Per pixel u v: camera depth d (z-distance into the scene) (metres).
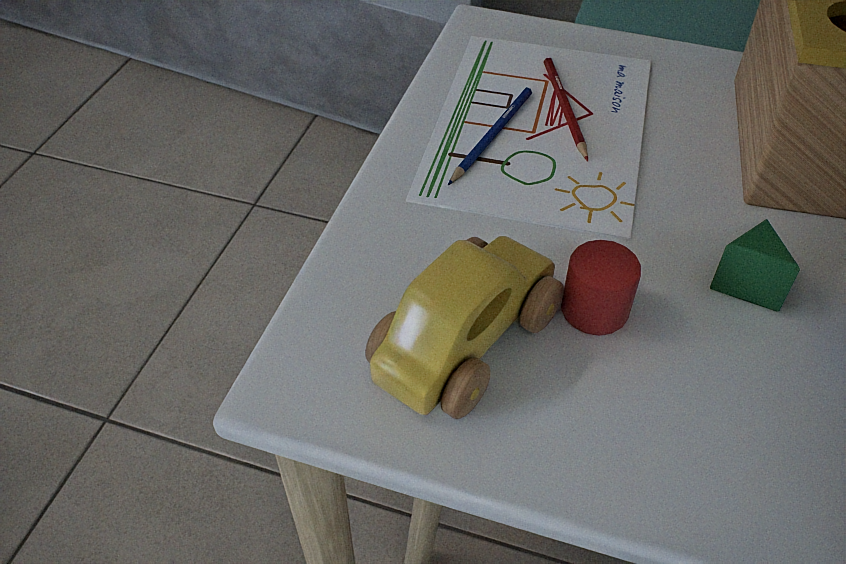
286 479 0.489
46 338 1.047
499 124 0.582
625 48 0.665
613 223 0.522
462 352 0.409
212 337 1.048
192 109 1.380
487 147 0.575
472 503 0.397
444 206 0.534
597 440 0.417
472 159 0.558
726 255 0.463
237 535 0.866
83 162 1.287
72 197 1.231
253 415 0.428
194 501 0.893
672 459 0.409
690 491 0.397
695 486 0.399
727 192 0.546
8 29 1.561
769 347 0.457
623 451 0.413
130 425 0.960
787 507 0.391
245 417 0.427
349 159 1.289
